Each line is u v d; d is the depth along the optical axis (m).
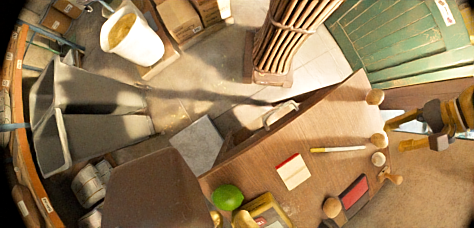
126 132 0.653
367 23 0.775
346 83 0.265
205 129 1.059
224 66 1.145
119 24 0.587
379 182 0.273
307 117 0.257
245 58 1.026
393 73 0.791
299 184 0.259
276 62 0.862
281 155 0.254
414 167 0.237
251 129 0.873
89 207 0.651
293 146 0.255
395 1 0.445
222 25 1.080
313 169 0.261
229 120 1.158
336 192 0.269
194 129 1.051
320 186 0.264
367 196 0.279
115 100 0.619
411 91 0.718
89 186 0.620
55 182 0.433
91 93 0.437
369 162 0.278
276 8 0.442
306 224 0.265
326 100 0.260
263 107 1.180
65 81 0.282
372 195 0.285
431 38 0.346
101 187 0.699
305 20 0.456
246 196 0.249
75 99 0.339
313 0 0.333
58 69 0.242
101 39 0.526
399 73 0.732
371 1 0.613
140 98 0.897
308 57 1.210
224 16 0.993
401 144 0.192
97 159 0.840
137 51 0.713
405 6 0.401
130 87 0.795
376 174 0.283
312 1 0.339
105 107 0.569
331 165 0.265
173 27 0.800
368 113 0.273
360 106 0.270
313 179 0.262
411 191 0.195
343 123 0.265
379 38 0.756
